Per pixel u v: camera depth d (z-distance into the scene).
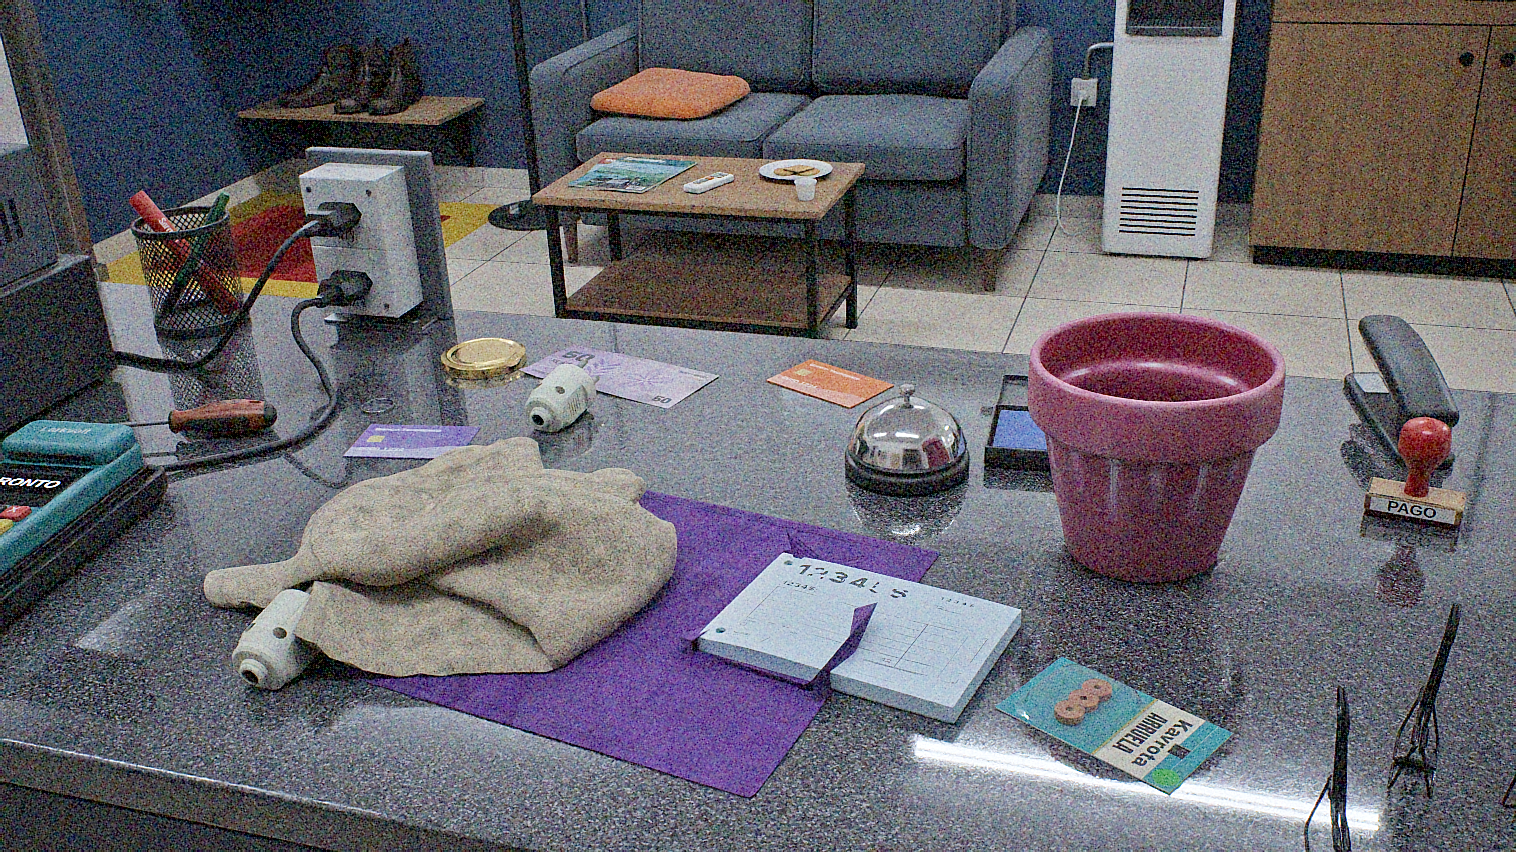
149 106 4.618
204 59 4.843
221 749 0.728
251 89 5.090
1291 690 0.738
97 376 1.167
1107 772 0.685
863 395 1.093
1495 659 0.755
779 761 0.701
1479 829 0.640
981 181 3.765
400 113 4.822
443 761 0.712
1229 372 0.863
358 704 0.759
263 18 5.116
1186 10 3.928
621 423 1.067
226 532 0.937
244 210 4.985
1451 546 0.861
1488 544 0.861
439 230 1.252
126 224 4.570
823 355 1.172
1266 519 0.899
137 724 0.750
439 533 0.802
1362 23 3.697
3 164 1.072
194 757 0.723
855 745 0.711
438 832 0.669
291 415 1.104
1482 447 0.977
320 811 0.688
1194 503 0.799
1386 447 0.979
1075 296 3.896
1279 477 0.949
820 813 0.667
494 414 1.091
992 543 0.885
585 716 0.740
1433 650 0.765
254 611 0.847
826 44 4.259
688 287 3.650
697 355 1.182
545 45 4.845
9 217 1.082
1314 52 3.742
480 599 0.798
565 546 0.812
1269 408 0.781
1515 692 0.729
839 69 4.260
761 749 0.710
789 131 3.929
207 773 0.711
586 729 0.730
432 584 0.819
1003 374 1.122
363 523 0.837
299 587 0.812
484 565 0.816
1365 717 0.715
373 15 4.995
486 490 0.824
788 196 3.345
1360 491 0.927
